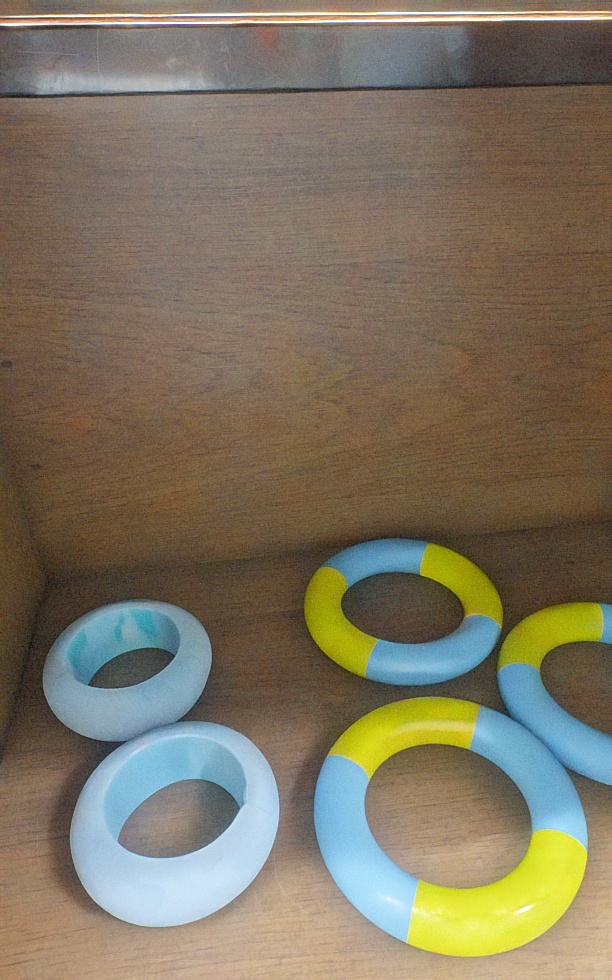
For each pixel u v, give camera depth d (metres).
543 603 0.656
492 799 0.490
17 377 0.573
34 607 0.642
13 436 0.602
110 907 0.404
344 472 0.677
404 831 0.471
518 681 0.536
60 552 0.678
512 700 0.530
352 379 0.622
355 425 0.649
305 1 0.275
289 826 0.475
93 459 0.627
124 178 0.502
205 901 0.403
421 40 0.501
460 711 0.511
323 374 0.614
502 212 0.558
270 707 0.558
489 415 0.666
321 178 0.523
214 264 0.546
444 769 0.510
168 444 0.630
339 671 0.589
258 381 0.609
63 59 0.475
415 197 0.541
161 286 0.549
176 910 0.398
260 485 0.670
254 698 0.566
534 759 0.478
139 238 0.527
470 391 0.648
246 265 0.550
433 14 0.523
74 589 0.679
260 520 0.694
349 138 0.510
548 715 0.508
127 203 0.512
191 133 0.492
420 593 0.670
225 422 0.626
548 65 0.523
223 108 0.487
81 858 0.418
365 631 0.628
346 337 0.598
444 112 0.510
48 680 0.529
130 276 0.541
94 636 0.581
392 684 0.565
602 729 0.538
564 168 0.546
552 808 0.448
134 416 0.609
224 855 0.411
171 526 0.681
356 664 0.565
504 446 0.689
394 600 0.662
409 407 0.647
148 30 0.473
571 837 0.431
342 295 0.576
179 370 0.591
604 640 0.600
